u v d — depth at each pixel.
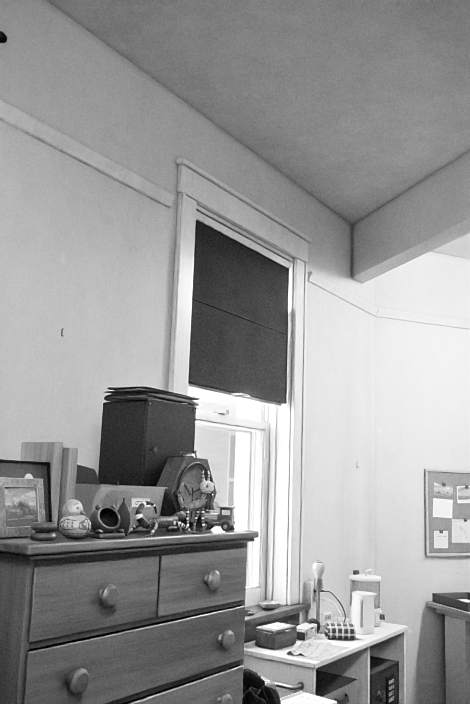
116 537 1.544
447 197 3.229
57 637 1.395
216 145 2.965
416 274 4.395
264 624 2.959
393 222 3.642
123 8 2.252
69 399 2.184
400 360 4.250
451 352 4.397
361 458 3.925
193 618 1.737
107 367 2.332
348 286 3.954
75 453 1.718
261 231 3.171
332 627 2.923
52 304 2.156
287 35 2.360
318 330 3.610
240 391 2.992
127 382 2.406
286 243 3.354
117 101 2.470
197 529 1.873
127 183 2.467
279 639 2.717
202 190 2.817
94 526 1.535
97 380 2.289
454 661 3.801
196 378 2.750
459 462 4.287
